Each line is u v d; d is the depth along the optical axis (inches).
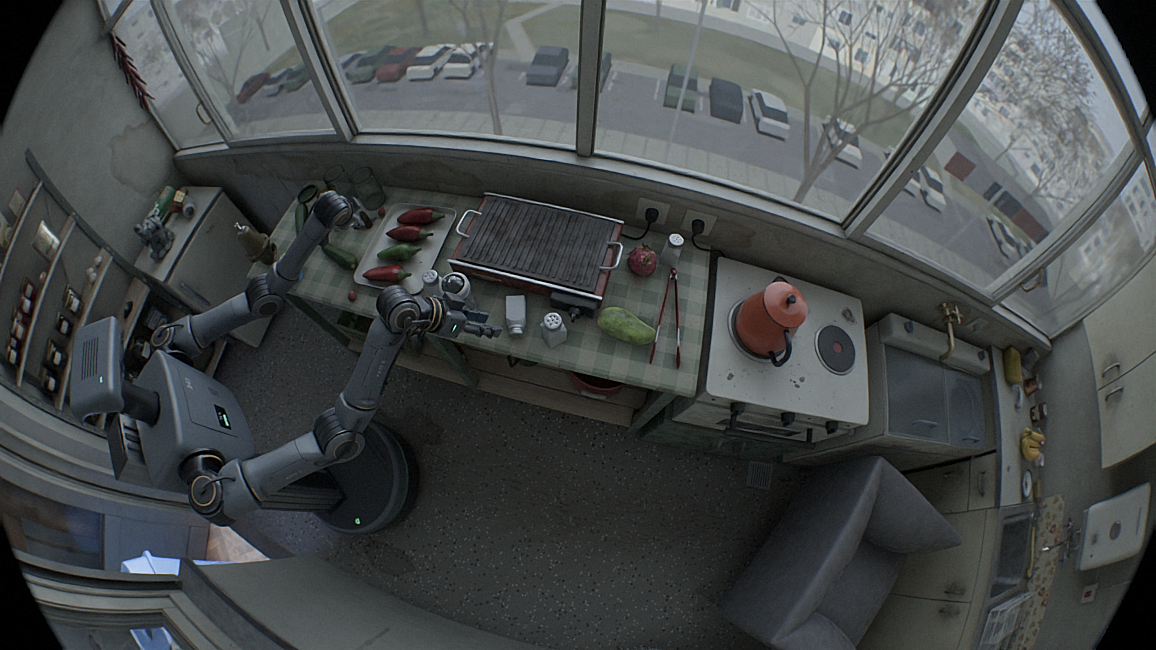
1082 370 21.27
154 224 36.33
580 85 29.70
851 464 41.11
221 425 22.43
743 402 35.26
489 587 53.12
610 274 39.36
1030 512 24.59
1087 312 20.59
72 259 21.98
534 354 35.44
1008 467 28.63
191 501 15.48
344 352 69.76
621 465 63.13
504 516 58.70
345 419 24.44
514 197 39.46
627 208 40.32
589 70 28.05
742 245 40.51
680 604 52.42
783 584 34.38
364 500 49.09
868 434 38.80
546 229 37.59
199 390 21.82
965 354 37.20
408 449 59.66
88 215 24.24
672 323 37.23
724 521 58.85
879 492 35.81
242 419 26.46
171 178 45.21
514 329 34.73
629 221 42.17
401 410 65.56
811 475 49.46
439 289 32.77
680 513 59.60
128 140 29.13
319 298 37.22
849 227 34.21
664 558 56.18
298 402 64.59
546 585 53.82
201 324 24.34
